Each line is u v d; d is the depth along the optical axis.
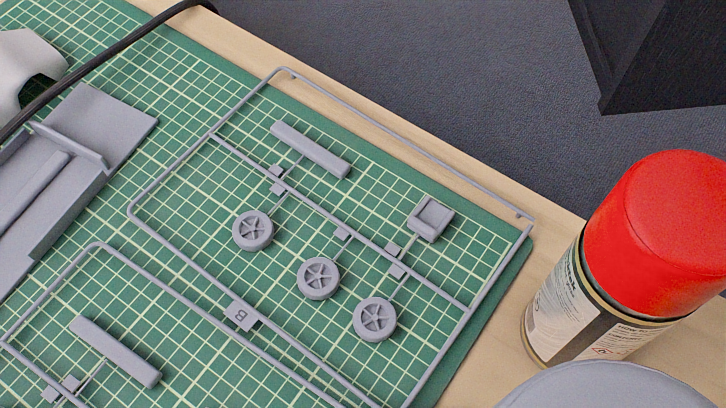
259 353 0.325
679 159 0.214
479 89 1.424
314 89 0.421
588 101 1.405
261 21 1.528
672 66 1.250
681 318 0.250
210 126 0.403
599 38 1.370
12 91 0.388
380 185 0.381
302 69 0.429
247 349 0.333
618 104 1.351
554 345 0.298
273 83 0.423
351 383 0.324
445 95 1.416
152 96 0.415
